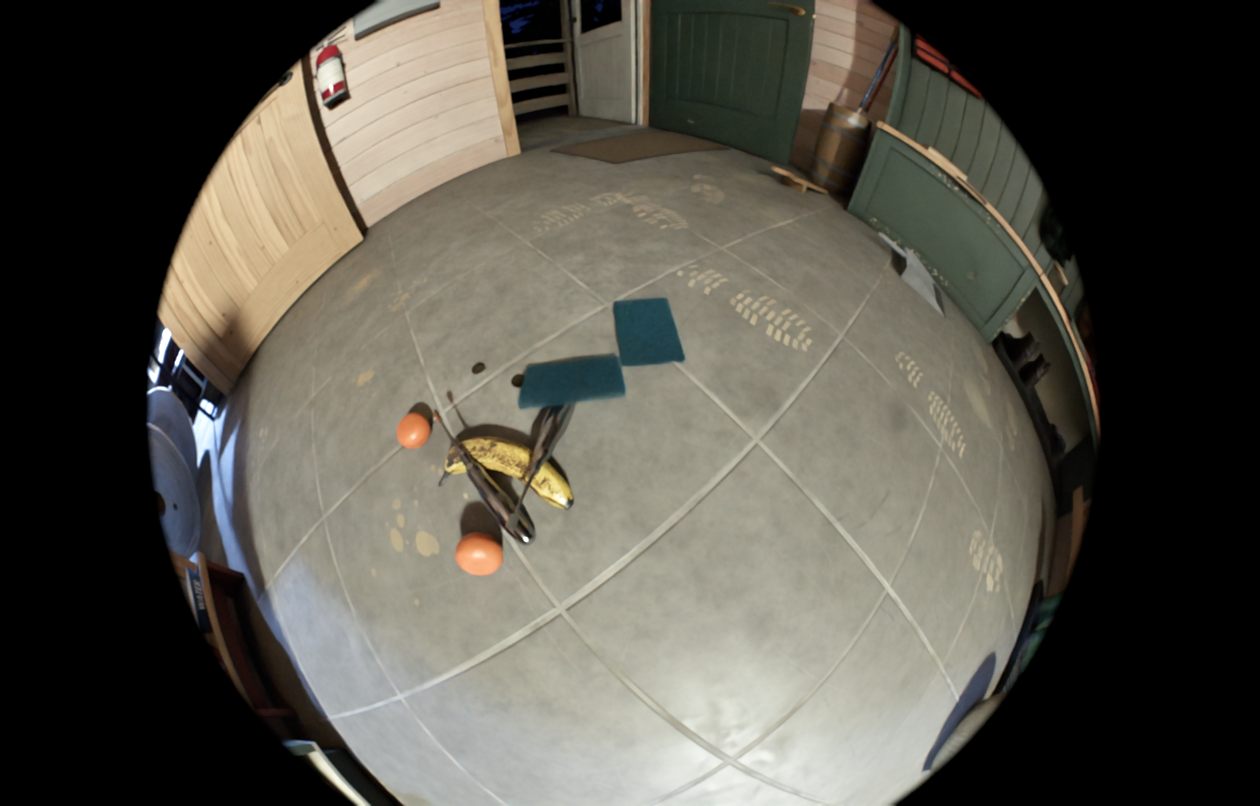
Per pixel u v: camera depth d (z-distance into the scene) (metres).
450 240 0.613
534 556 0.289
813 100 0.658
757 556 0.283
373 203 0.759
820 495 0.311
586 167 0.834
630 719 0.198
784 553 0.282
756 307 0.459
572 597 0.269
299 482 0.309
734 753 0.159
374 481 0.322
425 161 0.791
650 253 0.530
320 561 0.251
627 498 0.320
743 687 0.209
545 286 0.487
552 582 0.276
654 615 0.259
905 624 0.204
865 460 0.328
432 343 0.436
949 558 0.232
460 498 0.318
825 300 0.480
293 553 0.244
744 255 0.536
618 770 0.155
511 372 0.401
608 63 1.062
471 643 0.235
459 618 0.249
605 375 0.352
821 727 0.154
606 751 0.173
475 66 0.517
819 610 0.244
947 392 0.380
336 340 0.470
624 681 0.223
